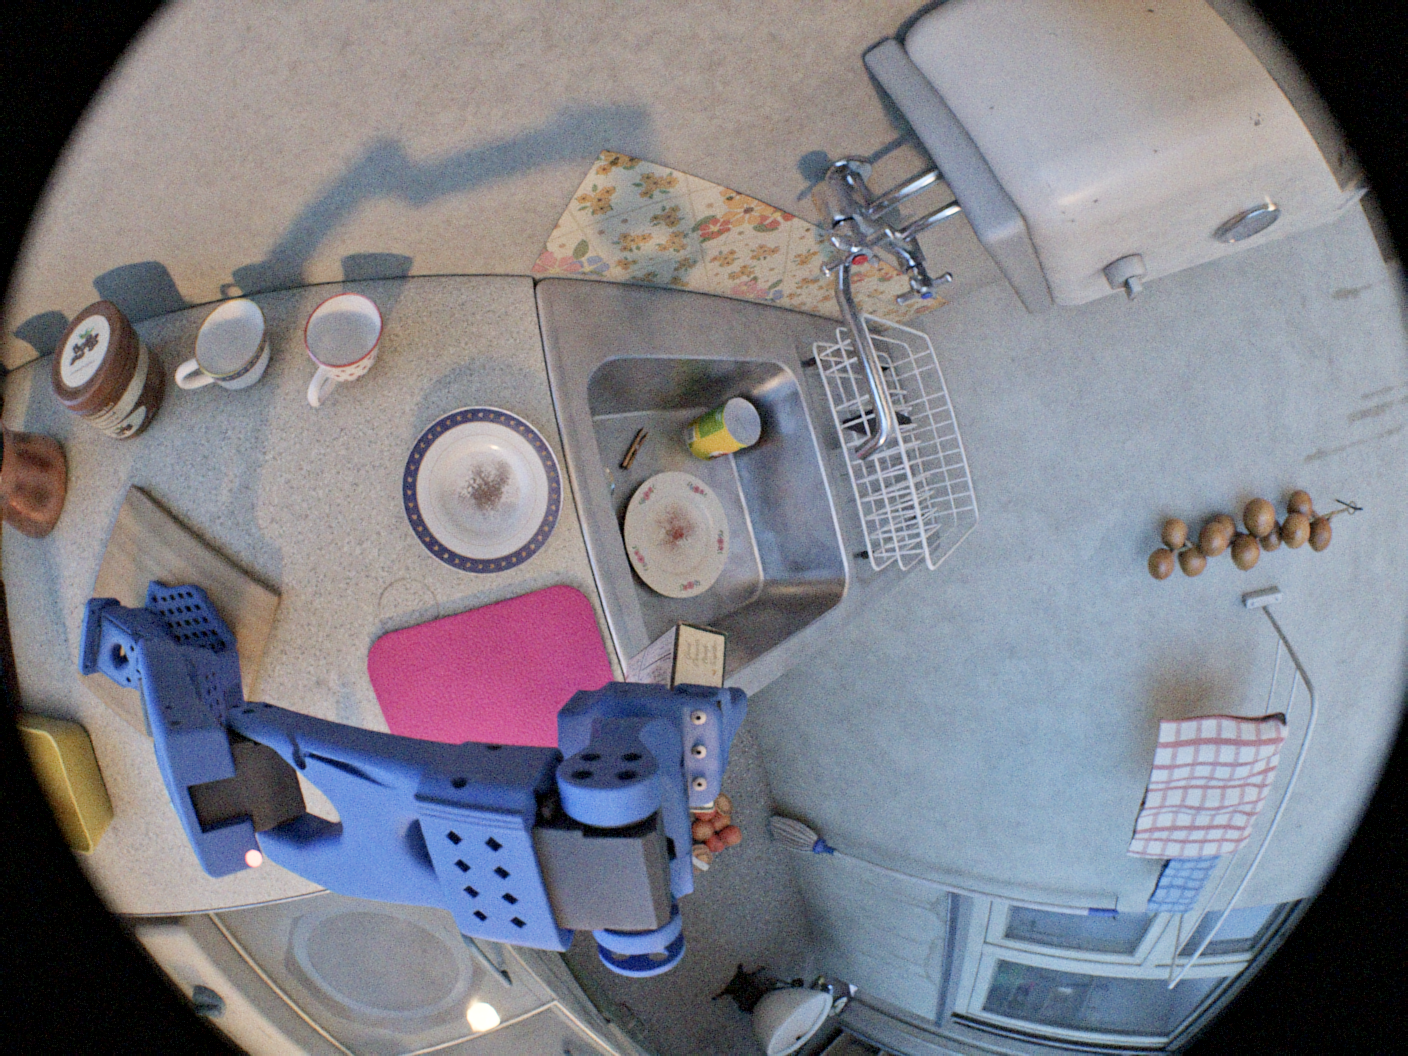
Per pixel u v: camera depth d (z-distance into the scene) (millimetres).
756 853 1403
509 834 64
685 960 1066
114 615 74
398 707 248
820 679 1240
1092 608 627
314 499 240
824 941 1426
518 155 232
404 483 277
